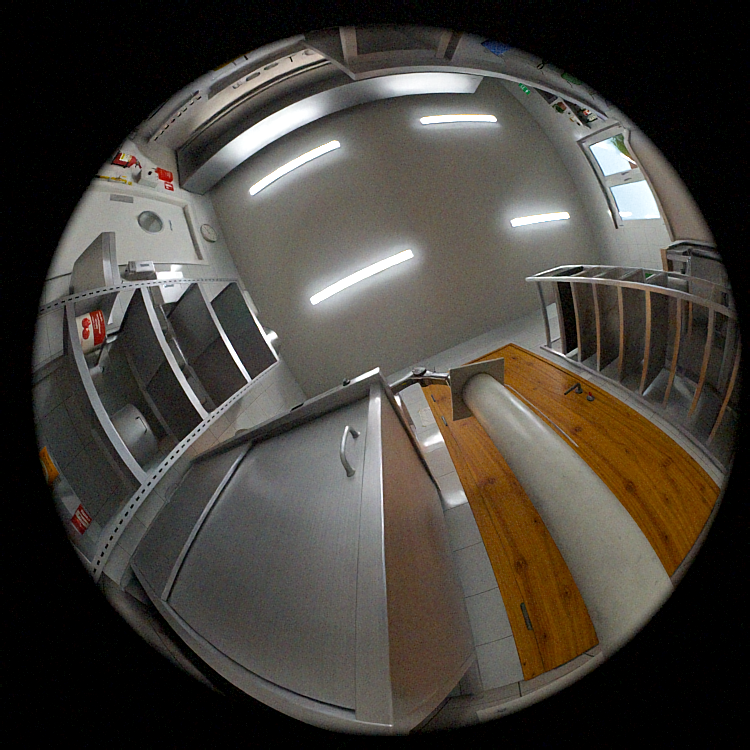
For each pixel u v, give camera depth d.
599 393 0.767
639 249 0.959
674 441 0.247
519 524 0.533
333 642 0.095
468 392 0.689
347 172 1.528
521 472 0.365
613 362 0.853
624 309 0.526
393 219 1.802
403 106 1.040
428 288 2.119
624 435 0.492
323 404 0.675
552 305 2.121
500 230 1.827
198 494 0.472
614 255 1.489
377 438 0.387
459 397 0.751
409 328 2.291
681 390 0.317
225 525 0.328
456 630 0.201
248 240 1.753
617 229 1.155
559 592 0.240
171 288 0.836
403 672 0.055
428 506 0.523
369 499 0.263
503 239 1.872
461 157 1.429
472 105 0.926
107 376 0.382
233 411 1.329
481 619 0.305
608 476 0.435
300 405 0.676
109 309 0.339
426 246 1.932
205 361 1.028
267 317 2.151
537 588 0.298
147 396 0.636
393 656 0.070
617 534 0.114
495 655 0.158
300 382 2.494
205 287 1.322
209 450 0.759
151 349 0.560
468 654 0.156
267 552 0.241
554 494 0.260
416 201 1.715
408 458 0.556
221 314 1.305
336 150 1.373
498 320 2.272
